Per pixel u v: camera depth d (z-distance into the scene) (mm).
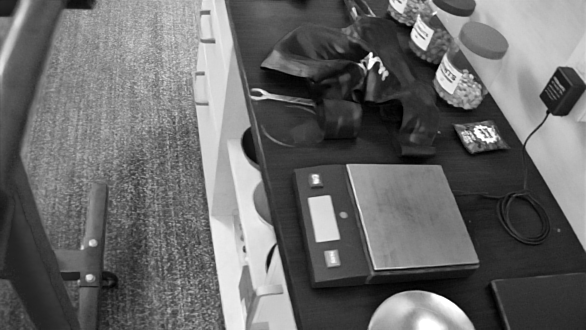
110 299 1298
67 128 1667
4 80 254
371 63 753
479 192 701
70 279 1219
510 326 546
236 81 1074
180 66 1991
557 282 601
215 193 1353
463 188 700
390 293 565
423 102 748
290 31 879
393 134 746
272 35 861
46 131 1640
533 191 724
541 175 752
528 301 574
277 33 868
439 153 740
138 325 1266
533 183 736
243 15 887
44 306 762
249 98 744
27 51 276
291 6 937
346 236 572
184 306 1330
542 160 754
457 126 776
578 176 680
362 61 794
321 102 751
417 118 735
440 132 772
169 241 1457
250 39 842
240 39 837
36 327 820
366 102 768
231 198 1385
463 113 817
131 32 2085
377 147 723
